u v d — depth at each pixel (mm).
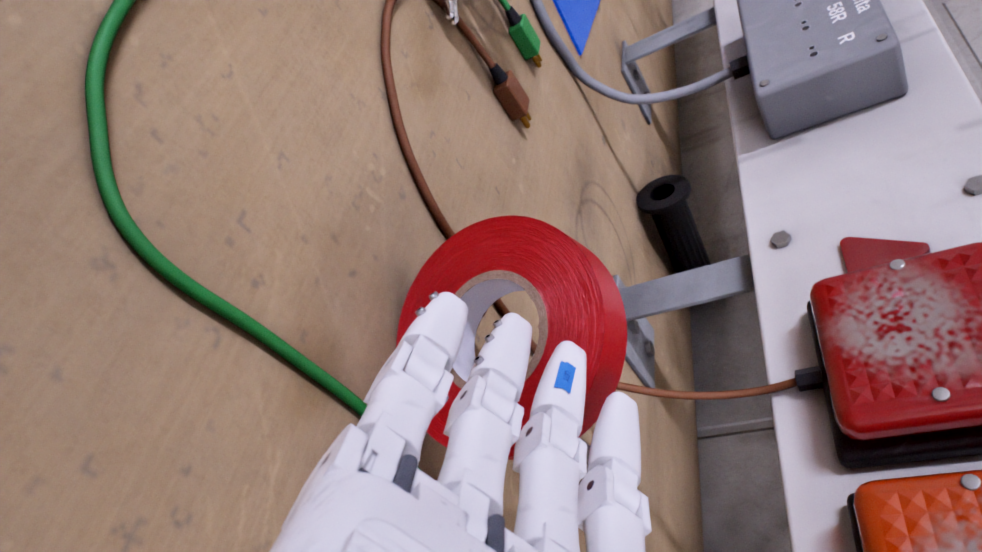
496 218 243
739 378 589
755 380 580
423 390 140
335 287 235
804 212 408
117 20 182
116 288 167
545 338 220
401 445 122
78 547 145
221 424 183
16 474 139
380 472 113
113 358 162
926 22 453
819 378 325
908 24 461
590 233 474
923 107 409
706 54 936
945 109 399
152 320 173
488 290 248
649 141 700
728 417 572
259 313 204
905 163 390
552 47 507
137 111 185
